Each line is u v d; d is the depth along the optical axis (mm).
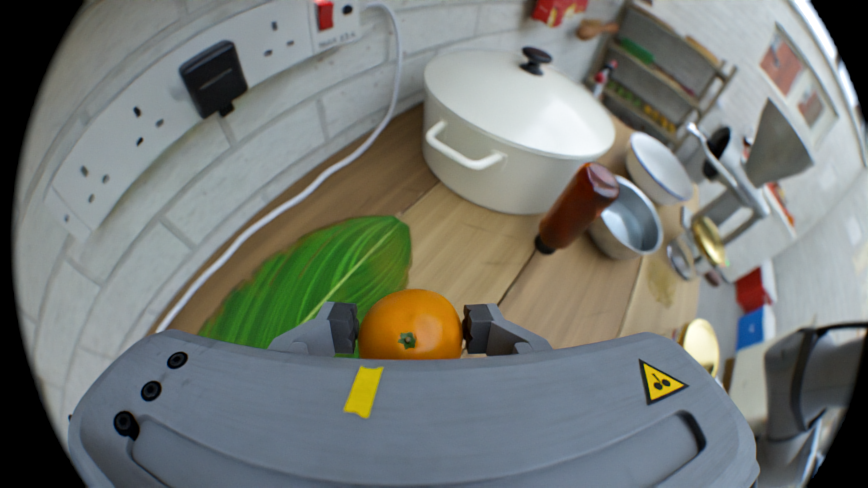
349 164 339
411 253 287
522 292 281
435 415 51
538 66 256
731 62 856
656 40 1238
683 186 375
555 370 65
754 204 239
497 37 469
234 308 225
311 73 233
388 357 93
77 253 68
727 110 1135
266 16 127
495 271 290
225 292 232
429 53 361
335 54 240
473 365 68
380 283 256
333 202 306
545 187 280
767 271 1162
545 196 296
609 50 1546
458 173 300
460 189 319
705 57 854
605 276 305
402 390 58
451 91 248
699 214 359
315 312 239
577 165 255
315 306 243
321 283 256
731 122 1161
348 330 100
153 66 74
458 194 330
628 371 62
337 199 309
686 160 1706
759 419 511
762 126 173
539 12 433
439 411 52
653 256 334
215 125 176
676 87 1161
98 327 101
